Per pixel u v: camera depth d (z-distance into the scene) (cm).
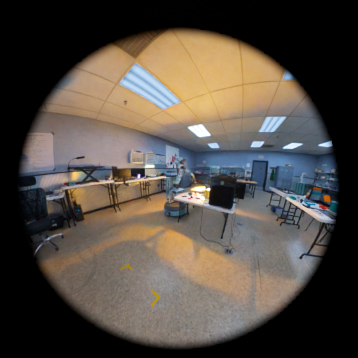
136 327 36.4
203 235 161.8
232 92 121.7
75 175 178.8
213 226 188.7
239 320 38.4
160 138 414.3
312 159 305.5
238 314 43.5
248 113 173.9
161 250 127.3
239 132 295.6
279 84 71.3
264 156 485.2
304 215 181.1
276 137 261.7
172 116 228.2
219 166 648.7
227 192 129.6
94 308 40.8
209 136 377.1
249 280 72.9
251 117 187.2
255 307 44.6
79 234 131.4
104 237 139.2
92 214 212.2
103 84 93.6
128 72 84.2
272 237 132.6
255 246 121.4
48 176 126.1
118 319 39.1
